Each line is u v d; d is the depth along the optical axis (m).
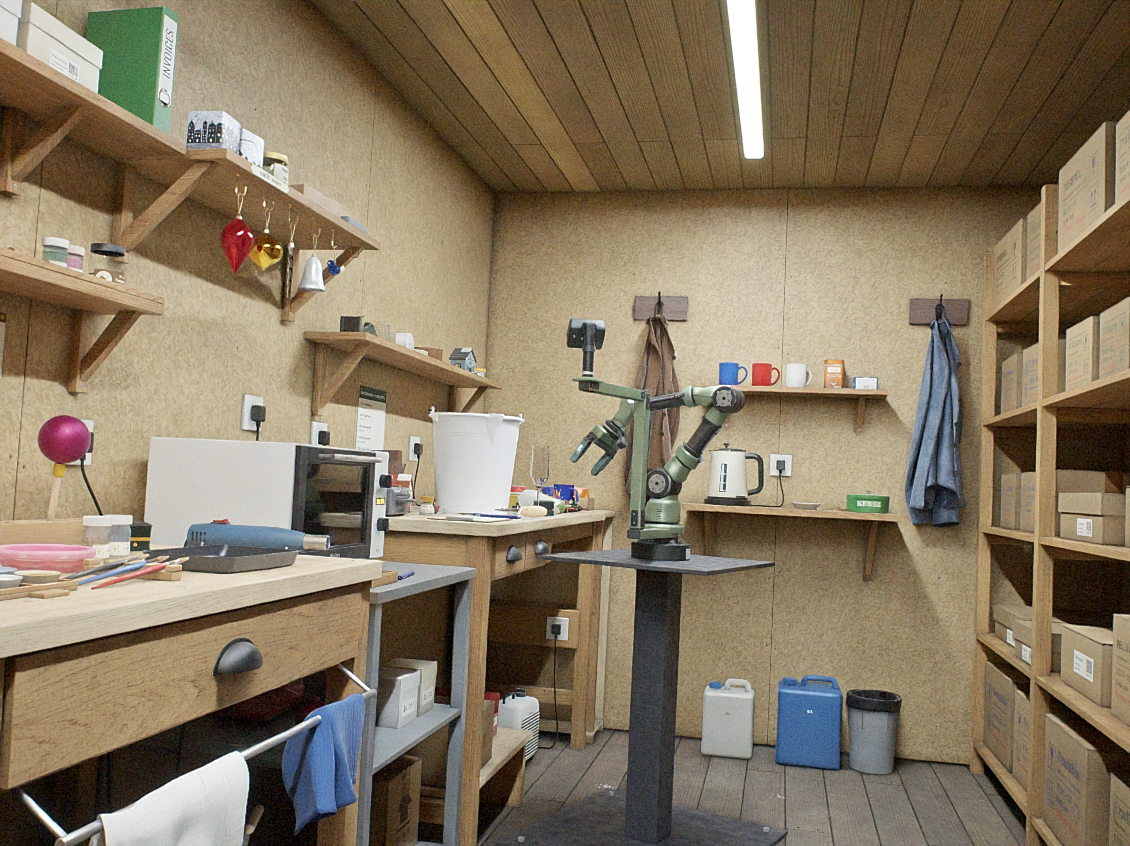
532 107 3.284
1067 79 2.845
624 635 4.056
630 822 2.781
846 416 3.924
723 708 3.729
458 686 2.265
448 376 3.472
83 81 1.603
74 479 1.805
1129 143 2.317
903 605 3.831
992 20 2.520
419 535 2.464
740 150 3.600
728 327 4.048
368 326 2.775
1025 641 3.016
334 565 1.577
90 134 1.725
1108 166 2.443
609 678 4.057
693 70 2.927
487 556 2.427
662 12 2.575
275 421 2.518
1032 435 3.686
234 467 1.901
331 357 2.816
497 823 2.889
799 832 2.932
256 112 2.372
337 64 2.781
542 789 3.230
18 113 1.613
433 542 2.455
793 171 3.805
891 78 2.911
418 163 3.412
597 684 4.051
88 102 1.569
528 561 2.784
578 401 4.162
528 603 4.117
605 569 4.075
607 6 2.558
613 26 2.669
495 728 2.990
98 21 1.770
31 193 1.675
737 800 3.213
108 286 1.656
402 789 2.161
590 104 3.233
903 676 3.814
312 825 2.114
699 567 2.599
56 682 0.948
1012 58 2.731
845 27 2.604
